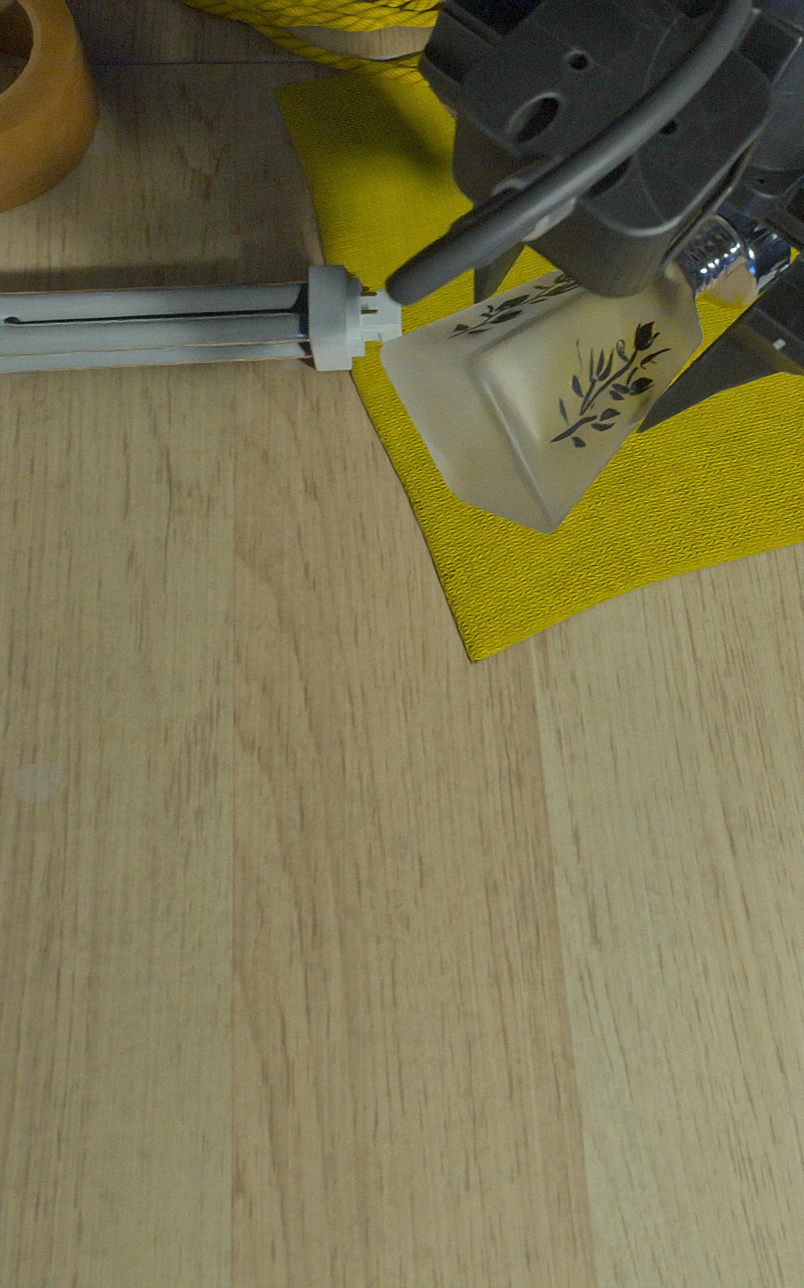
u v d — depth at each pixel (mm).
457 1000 403
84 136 530
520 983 407
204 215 530
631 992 410
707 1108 397
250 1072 387
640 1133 391
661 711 454
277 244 527
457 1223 375
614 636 465
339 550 468
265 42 577
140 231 522
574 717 449
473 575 468
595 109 216
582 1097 394
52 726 427
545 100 217
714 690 460
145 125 548
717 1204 385
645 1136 391
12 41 547
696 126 217
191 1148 376
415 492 481
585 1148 388
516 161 211
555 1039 401
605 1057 400
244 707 437
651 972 413
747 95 222
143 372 493
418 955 407
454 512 479
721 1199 386
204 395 491
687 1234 380
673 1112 395
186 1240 365
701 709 456
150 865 410
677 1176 387
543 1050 399
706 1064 403
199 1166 374
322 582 462
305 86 566
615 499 490
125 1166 372
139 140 544
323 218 534
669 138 215
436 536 474
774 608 478
